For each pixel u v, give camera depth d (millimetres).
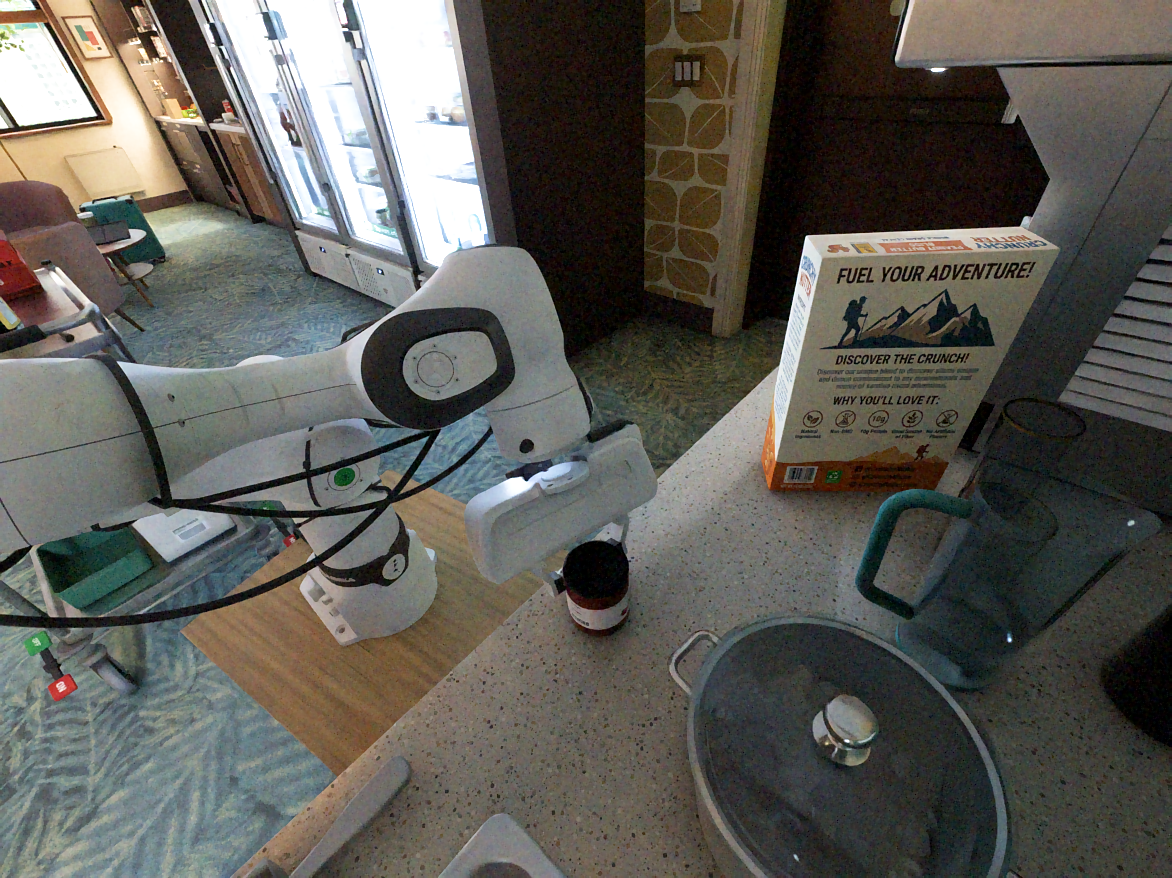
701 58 2174
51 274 1544
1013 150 1936
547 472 498
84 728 1406
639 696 476
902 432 588
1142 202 469
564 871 381
